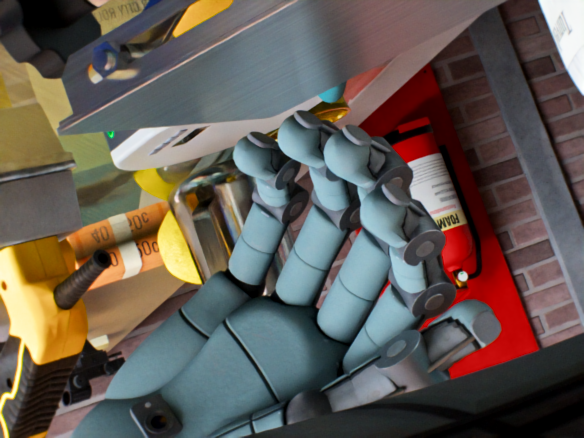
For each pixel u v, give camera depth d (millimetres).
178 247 1168
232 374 557
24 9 403
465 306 503
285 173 540
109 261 817
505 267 3923
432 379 501
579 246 3985
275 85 392
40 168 868
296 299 563
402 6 354
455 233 3723
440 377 504
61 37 412
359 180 493
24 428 890
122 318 2155
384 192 477
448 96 4007
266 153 524
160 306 3682
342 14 339
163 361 569
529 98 4042
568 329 3951
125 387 572
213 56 334
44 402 884
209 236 1047
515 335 3889
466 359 3840
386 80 1011
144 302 2026
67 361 870
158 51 344
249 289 579
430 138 3774
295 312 561
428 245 491
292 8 317
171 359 568
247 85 379
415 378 500
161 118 380
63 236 894
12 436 889
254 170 525
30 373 857
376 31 371
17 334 857
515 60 4056
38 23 406
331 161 486
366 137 487
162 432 552
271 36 335
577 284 3960
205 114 396
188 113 387
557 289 3968
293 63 373
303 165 1272
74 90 360
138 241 1335
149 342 576
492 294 3897
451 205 3740
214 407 553
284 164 537
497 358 3862
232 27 324
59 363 866
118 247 1330
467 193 3940
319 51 370
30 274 851
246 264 573
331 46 369
